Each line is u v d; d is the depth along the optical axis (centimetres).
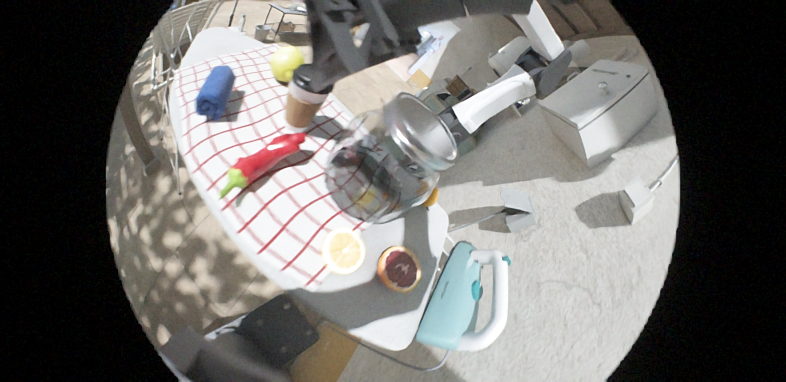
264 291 64.4
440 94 99.5
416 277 22.9
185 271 35.4
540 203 37.5
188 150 11.4
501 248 39.2
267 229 16.6
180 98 10.1
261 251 15.0
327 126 29.8
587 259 16.6
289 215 19.2
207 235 54.2
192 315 26.2
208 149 13.8
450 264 34.3
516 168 57.6
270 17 160.0
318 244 20.0
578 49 35.2
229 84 14.9
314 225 20.9
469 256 33.9
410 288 21.3
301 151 24.2
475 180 77.7
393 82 303.8
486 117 33.2
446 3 6.4
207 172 13.1
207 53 14.2
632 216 8.6
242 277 59.8
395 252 23.2
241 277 59.4
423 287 27.3
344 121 33.3
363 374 30.7
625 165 14.1
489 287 33.1
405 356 30.8
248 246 14.3
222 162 15.1
